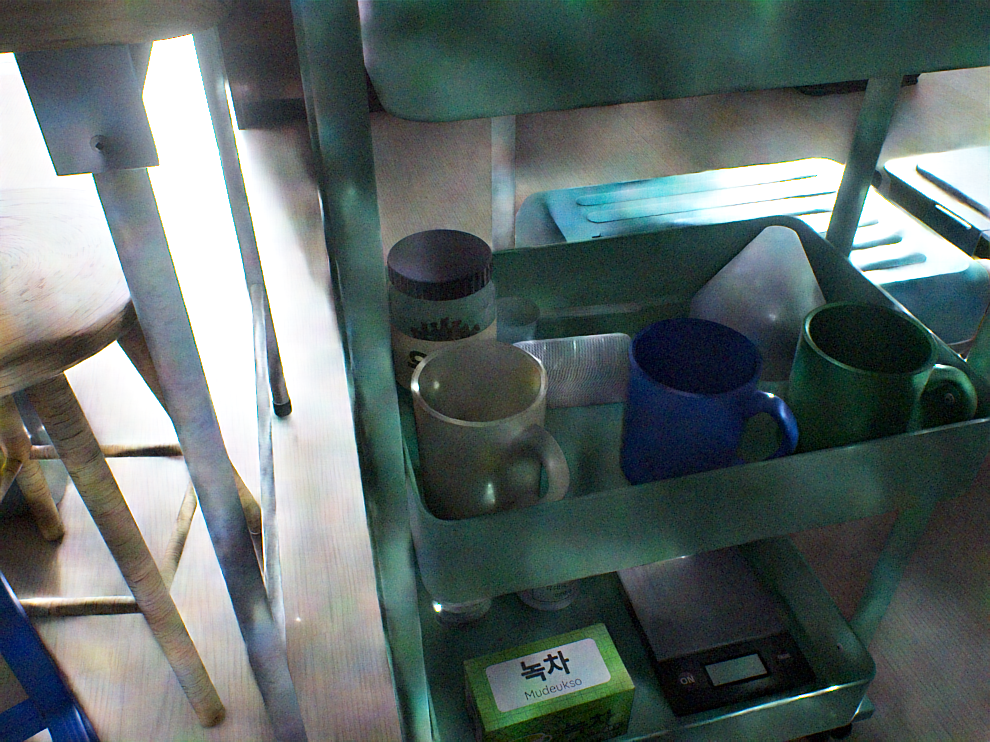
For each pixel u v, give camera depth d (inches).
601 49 11.96
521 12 11.36
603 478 22.25
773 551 33.03
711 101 84.06
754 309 24.80
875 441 19.29
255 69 75.24
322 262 59.99
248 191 68.91
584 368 22.85
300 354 51.43
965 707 33.07
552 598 31.92
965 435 20.01
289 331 53.35
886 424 20.60
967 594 37.28
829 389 20.47
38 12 10.65
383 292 15.55
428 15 11.10
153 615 29.31
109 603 29.44
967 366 21.46
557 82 12.10
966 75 89.56
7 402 32.98
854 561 38.75
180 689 33.87
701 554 33.68
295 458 44.29
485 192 68.52
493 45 11.54
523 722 25.95
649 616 31.40
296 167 72.47
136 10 10.91
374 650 35.22
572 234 38.78
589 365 22.88
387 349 16.33
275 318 54.49
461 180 70.29
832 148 74.96
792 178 43.08
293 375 49.82
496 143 33.22
